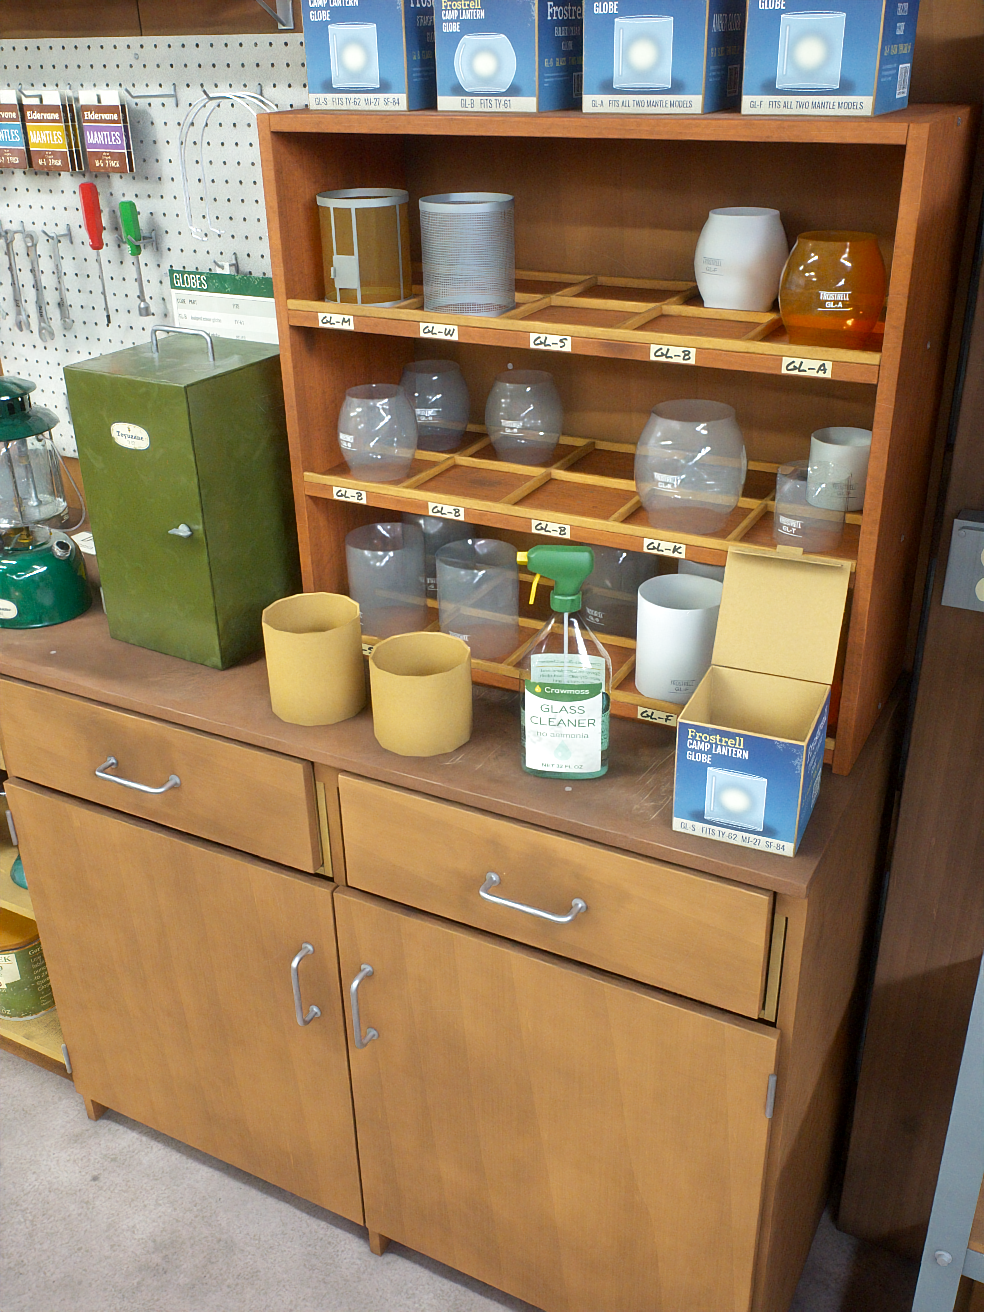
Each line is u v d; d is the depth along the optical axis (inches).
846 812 54.62
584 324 55.93
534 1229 66.58
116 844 70.07
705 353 51.35
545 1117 62.40
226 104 69.38
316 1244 77.10
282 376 62.08
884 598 55.60
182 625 67.09
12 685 68.58
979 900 63.03
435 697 57.51
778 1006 53.46
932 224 48.14
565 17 52.70
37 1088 88.97
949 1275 49.55
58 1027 88.87
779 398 62.40
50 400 85.54
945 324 55.59
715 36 49.26
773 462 63.82
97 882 72.52
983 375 52.68
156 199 74.33
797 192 57.98
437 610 70.44
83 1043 80.92
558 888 55.62
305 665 60.05
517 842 55.64
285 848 63.35
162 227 74.97
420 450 66.86
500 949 58.94
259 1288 74.50
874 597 53.22
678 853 51.83
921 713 60.33
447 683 57.44
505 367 68.95
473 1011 61.66
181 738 63.64
